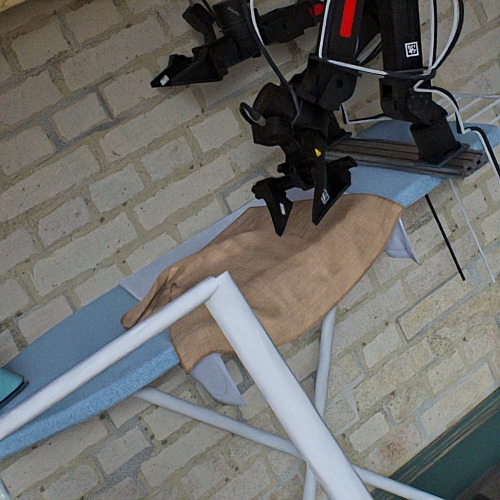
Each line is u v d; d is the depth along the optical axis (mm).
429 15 2049
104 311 1576
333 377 1978
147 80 1774
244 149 1867
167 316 336
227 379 1345
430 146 1466
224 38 1699
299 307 1377
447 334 2102
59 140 1708
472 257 2128
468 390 2137
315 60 1427
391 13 1422
